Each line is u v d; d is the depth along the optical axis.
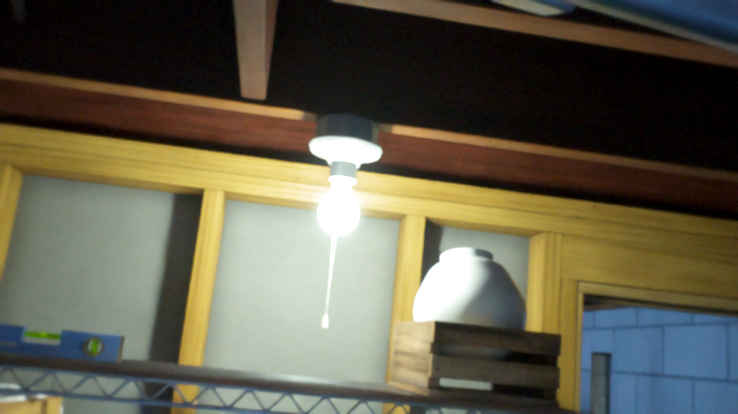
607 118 1.163
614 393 3.141
